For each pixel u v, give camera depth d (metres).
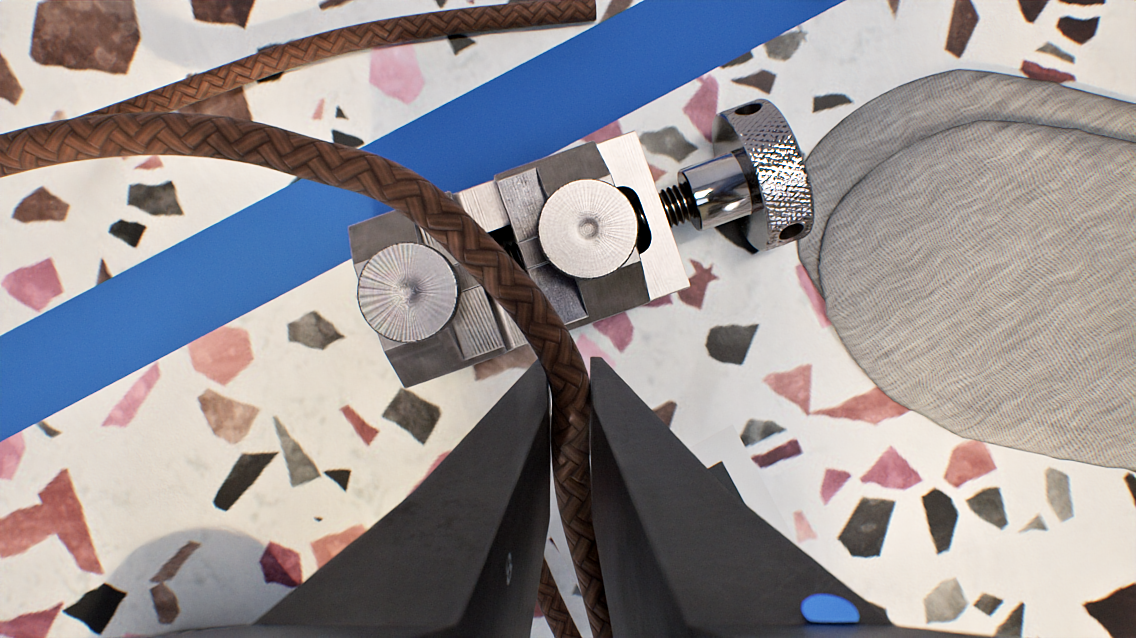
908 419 0.196
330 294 0.194
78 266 0.194
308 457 0.194
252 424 0.194
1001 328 0.191
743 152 0.169
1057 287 0.191
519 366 0.195
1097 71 0.196
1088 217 0.191
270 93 0.194
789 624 0.071
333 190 0.194
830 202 0.193
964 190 0.191
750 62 0.195
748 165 0.168
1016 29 0.196
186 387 0.194
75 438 0.194
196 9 0.194
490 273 0.109
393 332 0.154
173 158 0.194
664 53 0.195
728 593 0.075
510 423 0.105
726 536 0.083
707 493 0.090
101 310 0.194
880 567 0.196
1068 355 0.191
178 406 0.194
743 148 0.168
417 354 0.163
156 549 0.194
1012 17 0.196
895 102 0.194
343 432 0.195
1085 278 0.192
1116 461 0.193
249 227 0.194
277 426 0.194
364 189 0.107
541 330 0.112
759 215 0.173
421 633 0.063
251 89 0.194
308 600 0.074
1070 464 0.196
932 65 0.196
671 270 0.174
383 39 0.190
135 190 0.194
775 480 0.196
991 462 0.196
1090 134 0.192
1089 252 0.192
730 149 0.177
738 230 0.195
